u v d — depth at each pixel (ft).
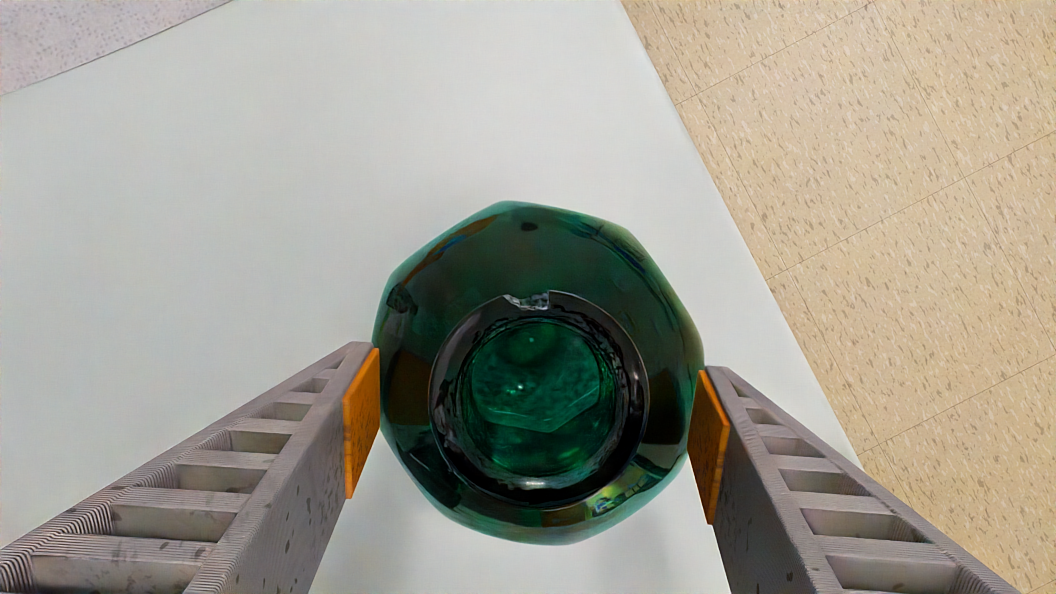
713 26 3.817
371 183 0.833
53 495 0.833
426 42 0.832
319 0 0.832
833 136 3.819
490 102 0.833
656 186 0.833
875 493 0.307
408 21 0.832
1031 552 3.826
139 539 0.254
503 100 0.833
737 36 3.817
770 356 0.834
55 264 0.832
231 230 0.832
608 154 0.833
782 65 3.818
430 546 0.834
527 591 0.834
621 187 0.833
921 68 3.819
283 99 0.832
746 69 3.818
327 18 0.832
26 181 0.832
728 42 3.817
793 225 3.820
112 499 0.274
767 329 0.834
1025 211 3.822
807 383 0.834
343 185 0.833
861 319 3.822
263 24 0.832
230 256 0.833
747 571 0.321
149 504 0.273
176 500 0.276
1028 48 3.820
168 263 0.832
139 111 0.832
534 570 0.834
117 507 0.273
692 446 0.428
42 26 0.829
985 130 3.821
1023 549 3.826
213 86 0.832
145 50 0.832
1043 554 3.826
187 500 0.276
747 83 3.818
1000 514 3.826
